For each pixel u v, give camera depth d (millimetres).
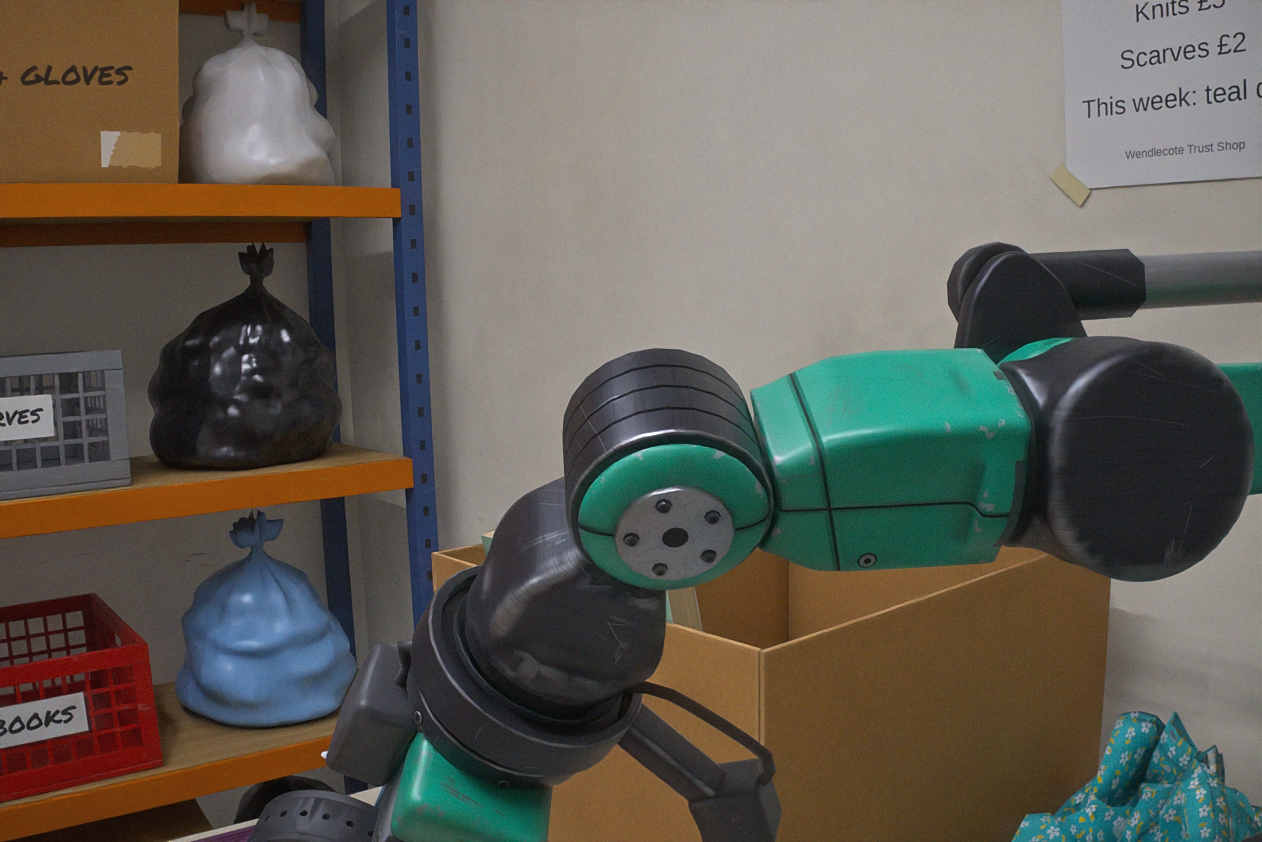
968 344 259
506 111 1553
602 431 210
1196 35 735
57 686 1783
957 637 648
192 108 1673
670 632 589
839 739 579
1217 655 775
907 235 990
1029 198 877
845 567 225
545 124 1472
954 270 272
